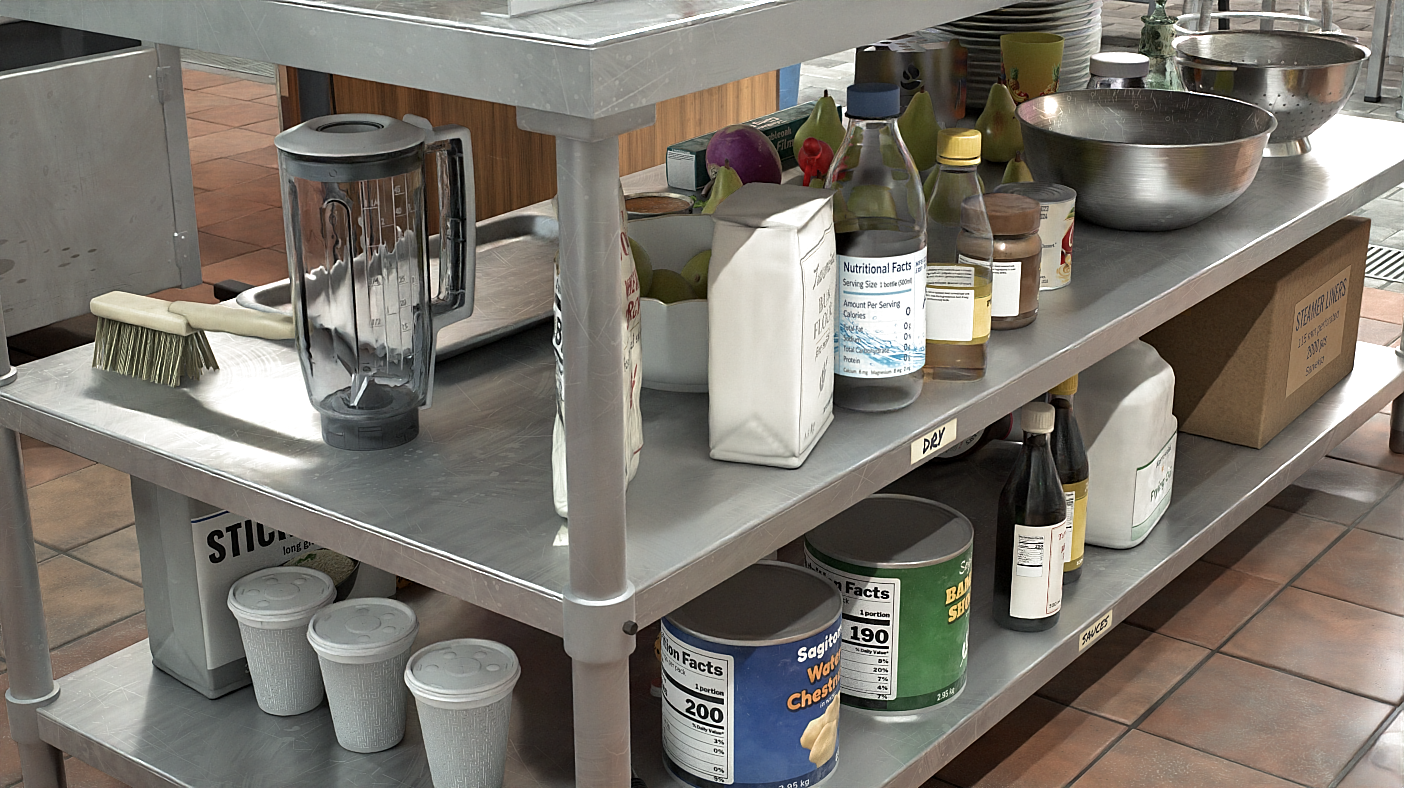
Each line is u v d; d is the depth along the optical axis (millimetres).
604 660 1288
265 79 5088
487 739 1612
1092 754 1968
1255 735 2003
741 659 1583
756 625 1608
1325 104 2362
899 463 1560
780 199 1487
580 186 1180
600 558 1267
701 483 1475
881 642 1737
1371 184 2332
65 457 2702
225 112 4727
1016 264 1778
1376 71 4757
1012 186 1947
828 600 1650
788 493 1457
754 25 1223
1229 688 2094
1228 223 2139
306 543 1818
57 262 2906
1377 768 1941
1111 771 1938
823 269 1487
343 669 1666
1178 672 2124
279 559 1801
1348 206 2283
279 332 1604
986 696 1796
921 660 1747
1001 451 2344
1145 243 2068
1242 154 2042
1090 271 1975
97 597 2302
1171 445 2137
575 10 1199
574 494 1257
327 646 1656
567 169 1179
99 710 1777
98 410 1621
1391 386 2570
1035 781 1921
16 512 1721
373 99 3505
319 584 1768
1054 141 2065
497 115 3329
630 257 1404
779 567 1710
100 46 2934
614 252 1203
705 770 1631
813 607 1638
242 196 3998
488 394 1653
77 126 2883
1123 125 2264
